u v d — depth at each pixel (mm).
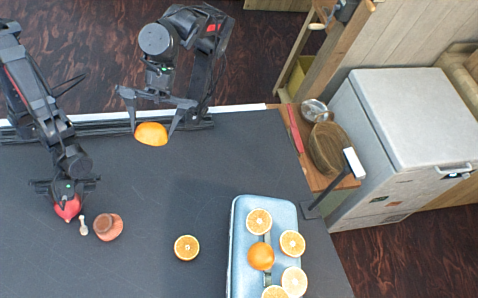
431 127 1800
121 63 2672
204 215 1212
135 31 2874
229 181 1302
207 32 928
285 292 939
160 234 1145
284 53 3157
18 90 889
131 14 2962
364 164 1862
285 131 1486
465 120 1885
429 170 1746
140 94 815
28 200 1109
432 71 2042
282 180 1357
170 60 802
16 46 860
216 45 978
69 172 918
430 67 2195
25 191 1121
